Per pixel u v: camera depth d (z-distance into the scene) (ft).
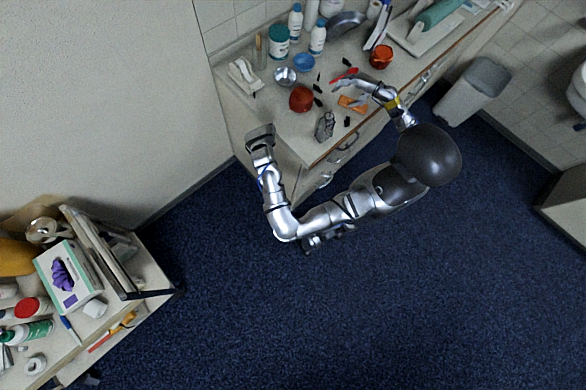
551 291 5.790
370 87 2.864
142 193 4.599
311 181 4.428
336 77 3.635
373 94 2.939
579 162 6.323
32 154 2.699
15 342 2.532
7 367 2.746
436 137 1.744
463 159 6.836
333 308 5.261
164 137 3.939
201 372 4.683
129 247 4.354
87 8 2.137
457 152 1.734
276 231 2.161
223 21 3.135
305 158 3.136
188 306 5.040
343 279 5.480
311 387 4.752
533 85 6.053
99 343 3.976
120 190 4.115
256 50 3.342
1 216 2.967
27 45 2.040
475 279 5.732
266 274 5.377
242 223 5.710
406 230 5.993
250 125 3.795
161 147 4.058
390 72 3.761
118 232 4.978
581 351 5.395
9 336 2.475
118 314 3.173
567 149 6.341
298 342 4.990
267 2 3.404
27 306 2.701
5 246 2.708
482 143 7.079
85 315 3.028
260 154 2.094
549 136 6.454
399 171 2.105
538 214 6.453
